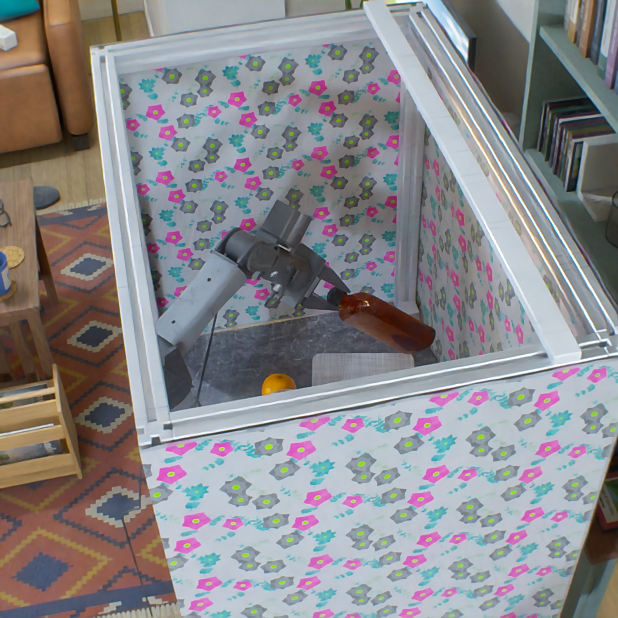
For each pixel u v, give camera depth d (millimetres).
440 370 1225
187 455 1180
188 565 1337
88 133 4140
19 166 4001
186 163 1994
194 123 1935
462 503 1383
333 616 1521
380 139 2058
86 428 3067
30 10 3889
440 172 1982
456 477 1334
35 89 3747
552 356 1220
